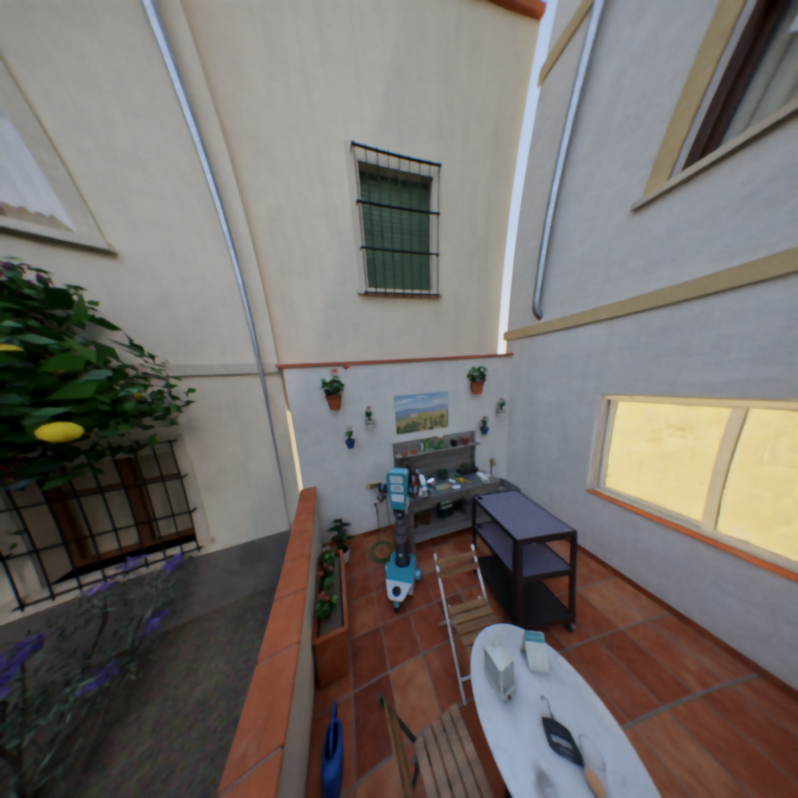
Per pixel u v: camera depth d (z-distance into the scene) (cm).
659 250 215.4
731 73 204.3
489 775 161.4
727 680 208.6
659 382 218.1
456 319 348.4
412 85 280.6
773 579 196.0
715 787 169.5
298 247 270.6
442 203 310.5
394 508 249.0
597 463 271.8
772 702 203.3
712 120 208.8
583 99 267.8
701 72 206.7
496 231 340.6
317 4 251.1
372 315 309.4
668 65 221.6
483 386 352.1
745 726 190.9
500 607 238.0
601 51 259.0
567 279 276.0
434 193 303.2
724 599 215.5
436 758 134.8
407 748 168.5
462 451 358.8
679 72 216.5
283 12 245.3
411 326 329.0
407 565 261.4
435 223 310.2
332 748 171.0
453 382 334.5
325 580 215.5
